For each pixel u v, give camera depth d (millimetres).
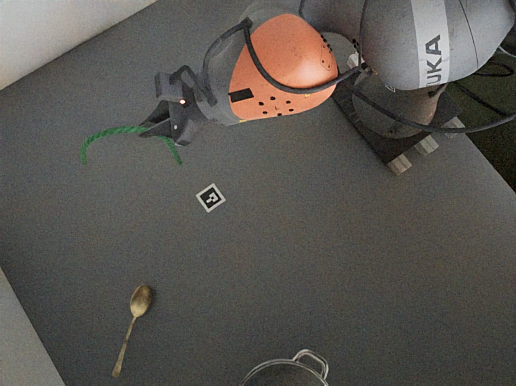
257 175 1220
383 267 1165
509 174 2074
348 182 1219
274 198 1205
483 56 499
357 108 1204
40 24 1159
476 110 2150
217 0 1352
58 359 1099
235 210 1196
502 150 2102
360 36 520
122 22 1329
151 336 1115
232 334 1119
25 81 1278
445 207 1206
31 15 1118
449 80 529
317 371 1101
